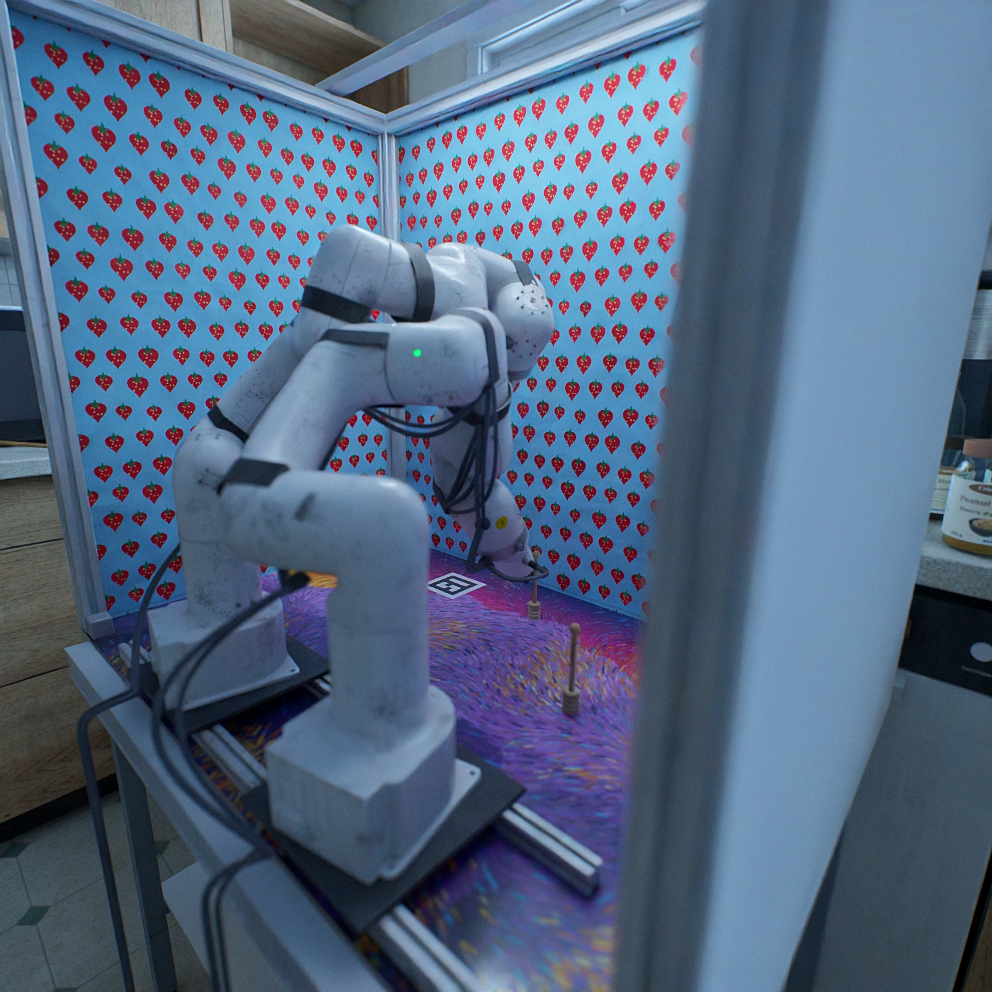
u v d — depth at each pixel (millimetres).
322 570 433
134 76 778
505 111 899
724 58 149
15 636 1225
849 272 180
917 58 199
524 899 433
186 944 1116
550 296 903
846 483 238
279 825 457
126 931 1139
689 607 190
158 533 902
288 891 440
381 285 630
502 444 670
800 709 250
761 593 169
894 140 195
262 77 877
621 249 810
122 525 862
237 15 1721
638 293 804
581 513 936
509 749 598
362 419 1150
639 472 852
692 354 168
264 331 971
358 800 398
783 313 150
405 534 413
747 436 161
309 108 951
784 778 251
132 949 1106
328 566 423
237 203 904
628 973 228
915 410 369
